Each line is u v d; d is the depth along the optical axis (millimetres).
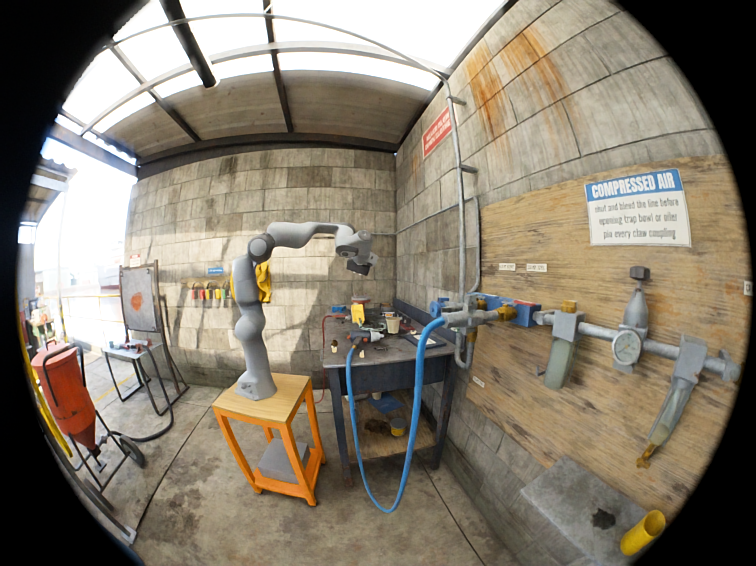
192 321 1642
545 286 539
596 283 362
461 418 1002
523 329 629
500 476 617
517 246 648
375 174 1987
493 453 704
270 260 1825
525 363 607
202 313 1672
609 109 185
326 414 1659
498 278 757
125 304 1089
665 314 161
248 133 1613
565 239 452
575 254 424
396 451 974
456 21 467
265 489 769
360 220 2001
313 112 1439
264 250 721
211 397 1547
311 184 1840
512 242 671
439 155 1154
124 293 1077
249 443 1127
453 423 1067
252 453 1037
